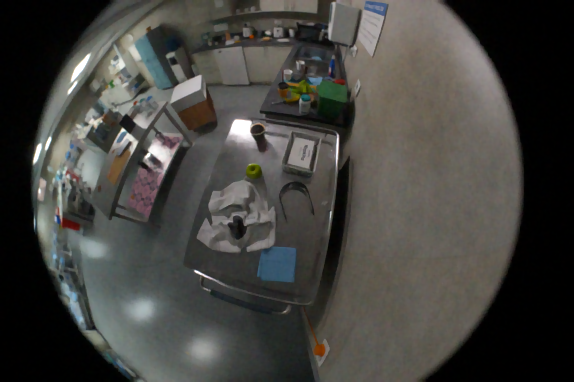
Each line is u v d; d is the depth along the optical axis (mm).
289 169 731
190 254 598
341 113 963
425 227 197
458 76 77
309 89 1049
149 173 1606
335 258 679
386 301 222
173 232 1567
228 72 2208
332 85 829
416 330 90
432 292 113
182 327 1078
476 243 62
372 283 313
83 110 2237
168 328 1033
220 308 1238
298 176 721
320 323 511
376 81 485
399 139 341
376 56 444
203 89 1754
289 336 1094
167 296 1243
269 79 2294
